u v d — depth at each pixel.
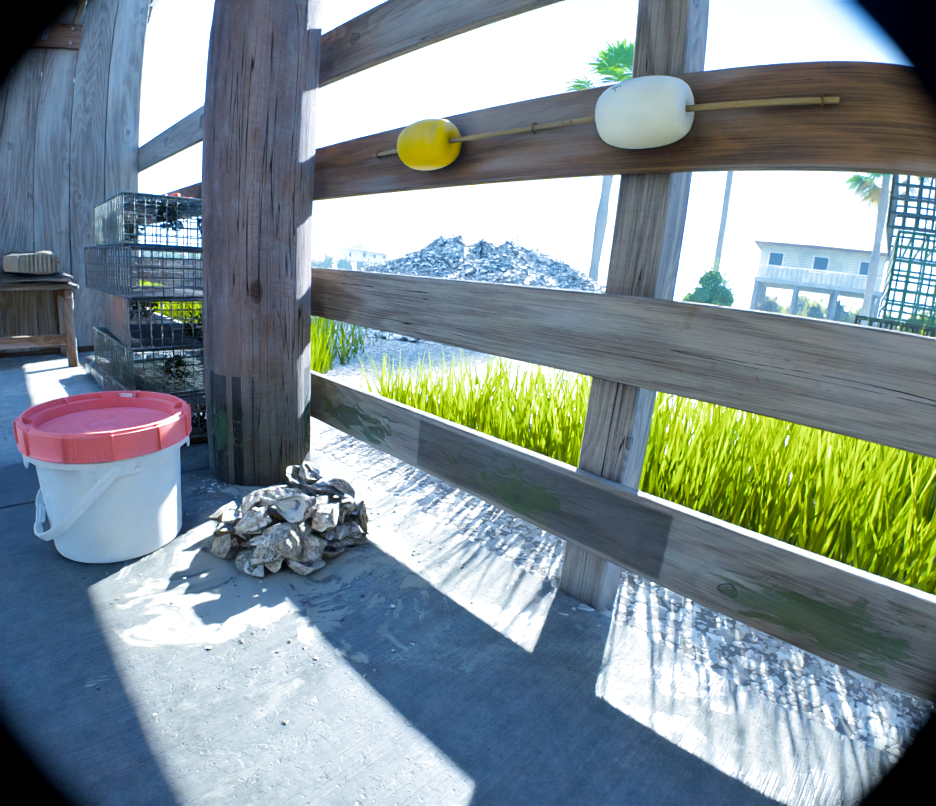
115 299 1.396
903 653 0.537
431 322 1.076
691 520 0.731
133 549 0.885
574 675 0.727
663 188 0.725
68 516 0.770
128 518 0.865
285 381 1.234
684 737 0.618
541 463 0.915
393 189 1.112
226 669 0.671
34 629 0.670
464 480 1.065
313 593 0.866
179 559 0.912
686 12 0.654
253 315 1.157
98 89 2.395
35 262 2.081
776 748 0.594
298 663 0.702
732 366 0.665
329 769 0.541
